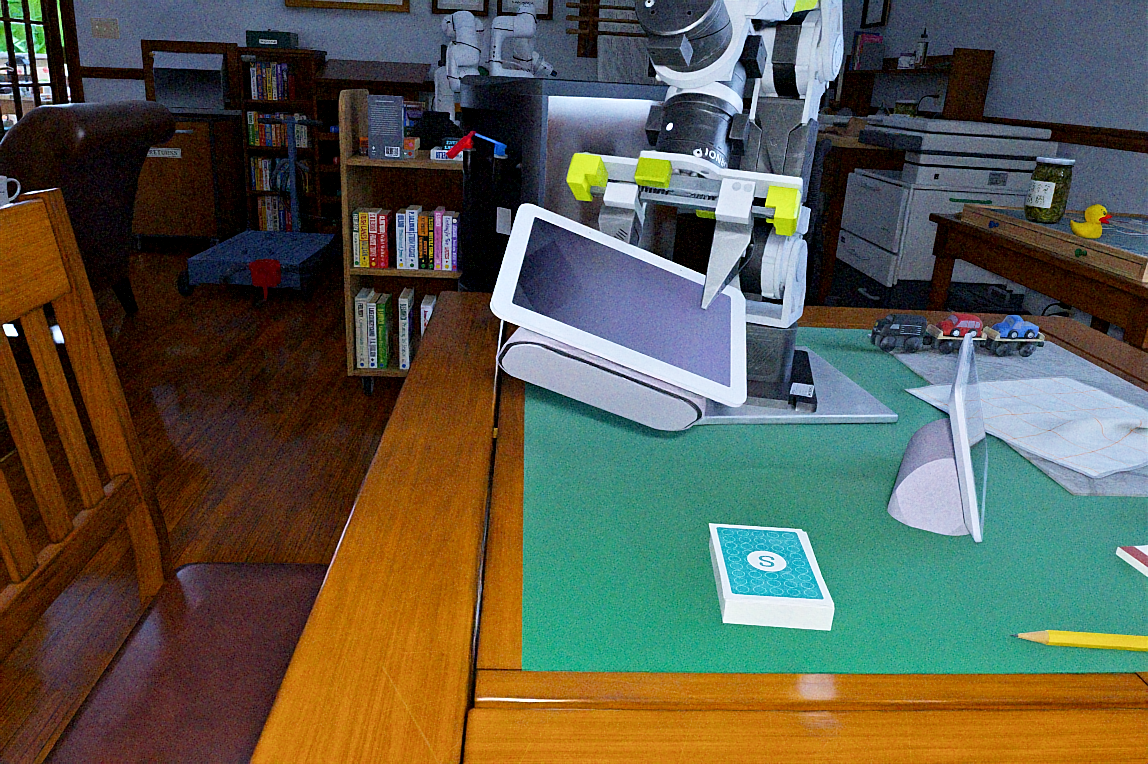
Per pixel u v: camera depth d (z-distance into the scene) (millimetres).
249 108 4900
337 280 4460
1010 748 409
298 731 398
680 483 671
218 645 912
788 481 685
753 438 766
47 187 2820
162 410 2688
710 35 548
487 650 463
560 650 467
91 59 4964
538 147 1650
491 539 575
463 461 689
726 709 435
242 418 2662
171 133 3449
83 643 1594
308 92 5052
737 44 567
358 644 462
